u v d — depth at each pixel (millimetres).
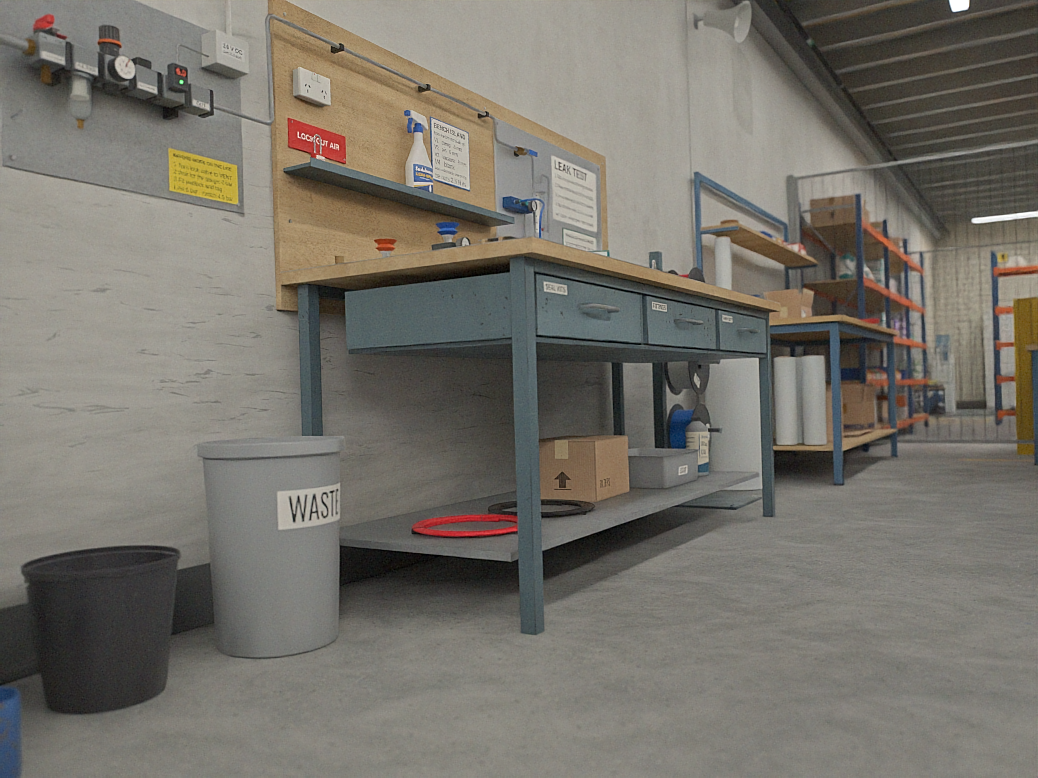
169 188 2012
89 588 1475
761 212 6001
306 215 2360
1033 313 5943
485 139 3123
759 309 3432
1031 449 6007
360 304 2196
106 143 1879
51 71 1741
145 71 1871
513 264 1924
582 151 3774
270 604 1793
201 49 2097
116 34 1821
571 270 2094
